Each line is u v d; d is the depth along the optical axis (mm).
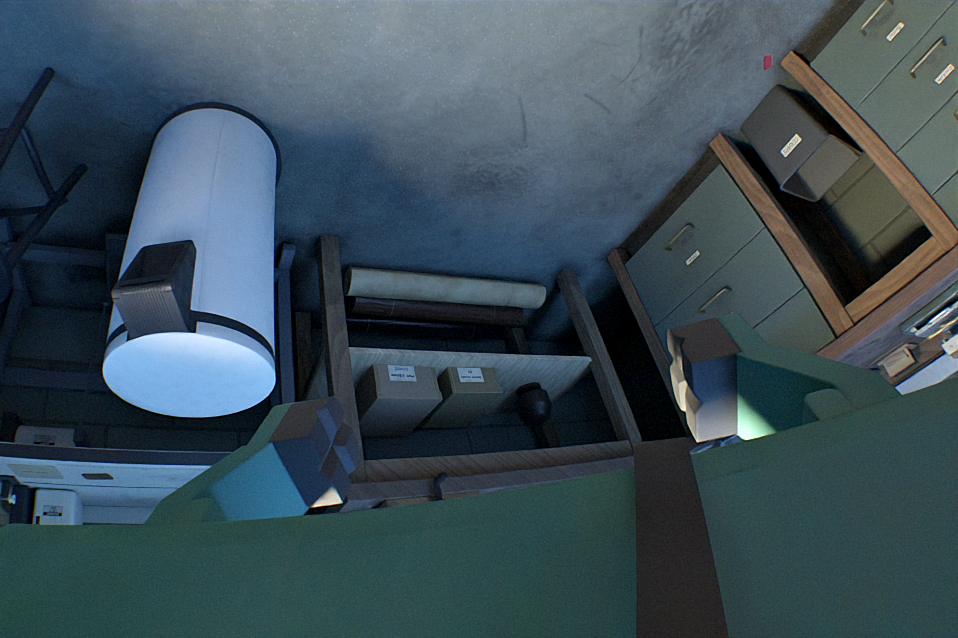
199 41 1028
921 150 1092
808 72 1392
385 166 1498
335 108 1291
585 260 2152
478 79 1330
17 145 1042
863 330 1197
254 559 54
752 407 84
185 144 1069
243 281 955
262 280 1023
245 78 1144
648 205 1950
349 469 110
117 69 1005
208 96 1150
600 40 1307
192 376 894
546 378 1994
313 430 97
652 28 1303
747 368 82
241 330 893
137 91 1069
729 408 89
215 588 50
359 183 1525
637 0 1222
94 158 1168
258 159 1183
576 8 1212
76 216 1291
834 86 1313
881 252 1659
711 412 89
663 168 1795
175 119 1136
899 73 1132
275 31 1071
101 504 1129
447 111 1393
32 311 1491
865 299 1239
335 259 1621
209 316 852
